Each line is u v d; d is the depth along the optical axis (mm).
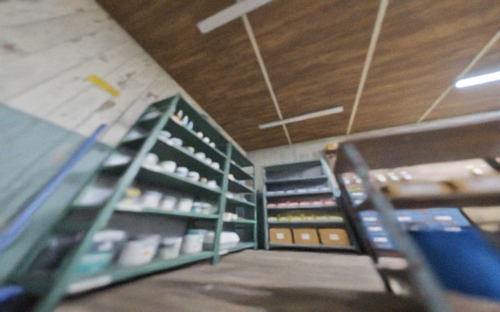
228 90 2270
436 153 919
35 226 780
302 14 1461
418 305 645
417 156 958
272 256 1757
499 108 2593
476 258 467
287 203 2614
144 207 923
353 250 2098
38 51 964
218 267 1259
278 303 658
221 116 2798
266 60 1862
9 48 853
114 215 1089
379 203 589
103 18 1404
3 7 871
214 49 1749
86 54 1199
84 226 721
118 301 672
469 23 1522
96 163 1078
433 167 2382
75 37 1160
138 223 1219
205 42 1684
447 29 1568
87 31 1249
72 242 875
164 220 1431
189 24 1535
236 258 1633
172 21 1513
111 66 1356
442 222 1670
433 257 526
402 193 603
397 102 2476
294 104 2522
